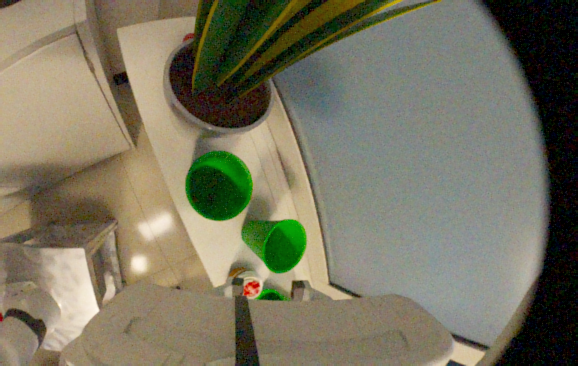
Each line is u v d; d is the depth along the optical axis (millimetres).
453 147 95
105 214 841
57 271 365
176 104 174
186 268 1005
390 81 132
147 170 911
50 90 193
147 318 83
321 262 368
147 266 927
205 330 78
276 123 331
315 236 359
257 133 351
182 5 311
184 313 91
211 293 126
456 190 102
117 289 736
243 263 353
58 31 108
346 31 78
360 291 288
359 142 208
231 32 96
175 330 79
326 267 363
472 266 85
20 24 78
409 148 146
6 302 236
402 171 164
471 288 82
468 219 92
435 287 138
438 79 81
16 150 263
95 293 415
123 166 865
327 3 61
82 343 55
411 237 172
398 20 81
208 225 324
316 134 271
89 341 57
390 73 126
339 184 269
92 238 490
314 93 236
